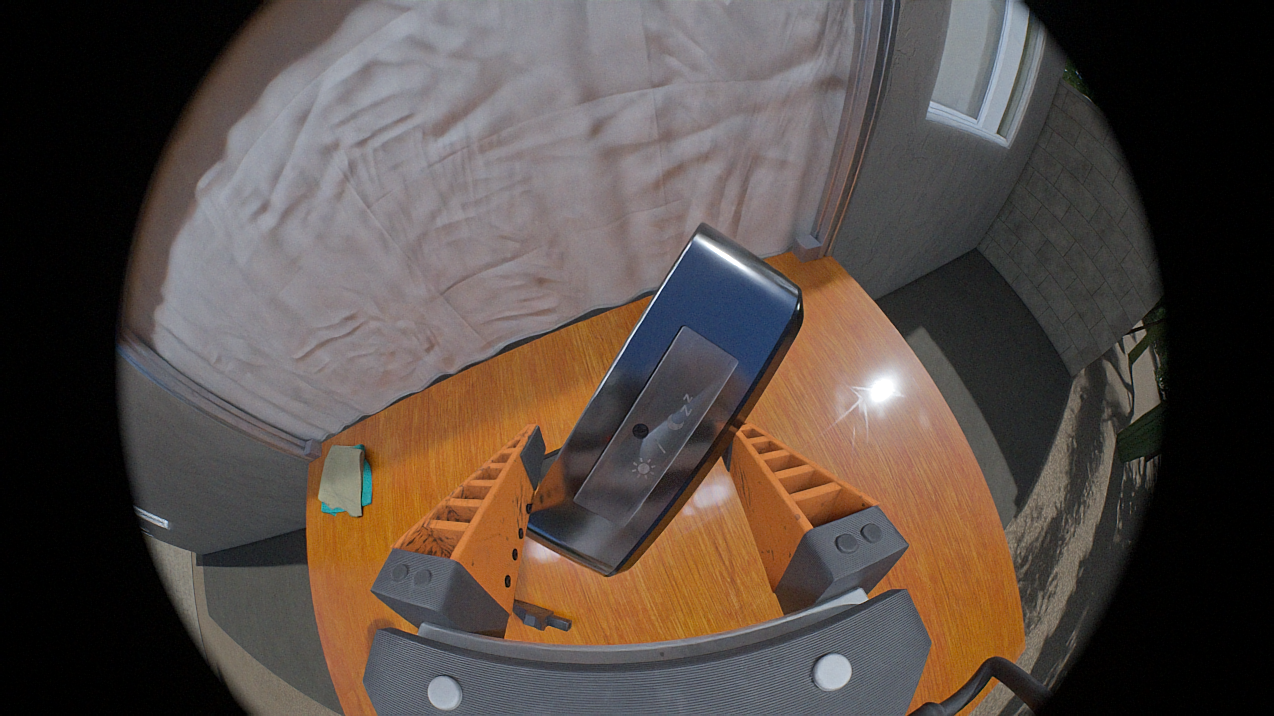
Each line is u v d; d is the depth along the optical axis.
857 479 0.298
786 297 0.079
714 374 0.079
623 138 0.264
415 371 0.429
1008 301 1.170
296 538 1.034
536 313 0.436
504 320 0.432
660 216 0.367
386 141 0.165
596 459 0.084
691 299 0.078
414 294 0.316
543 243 0.345
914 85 0.315
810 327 0.414
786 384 0.376
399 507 0.356
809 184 0.384
